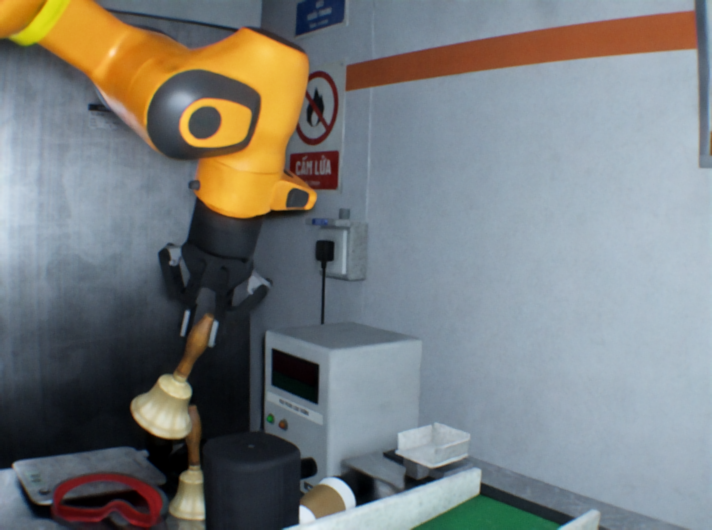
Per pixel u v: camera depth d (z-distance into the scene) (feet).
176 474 3.387
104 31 1.939
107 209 4.223
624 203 2.904
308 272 4.813
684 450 2.660
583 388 3.093
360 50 4.308
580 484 3.093
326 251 4.223
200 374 4.769
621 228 2.921
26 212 3.871
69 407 4.143
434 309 3.864
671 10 2.635
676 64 2.647
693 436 2.628
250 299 2.414
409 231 4.007
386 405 3.294
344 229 4.241
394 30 4.050
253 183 2.163
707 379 2.586
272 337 3.431
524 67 3.307
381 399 3.269
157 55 1.911
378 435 3.279
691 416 2.641
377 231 4.229
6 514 2.678
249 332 5.007
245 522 2.402
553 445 3.226
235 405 4.977
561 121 3.153
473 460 3.165
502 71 3.420
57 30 1.810
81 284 4.150
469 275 3.652
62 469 3.158
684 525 2.632
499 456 3.499
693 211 2.633
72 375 4.147
